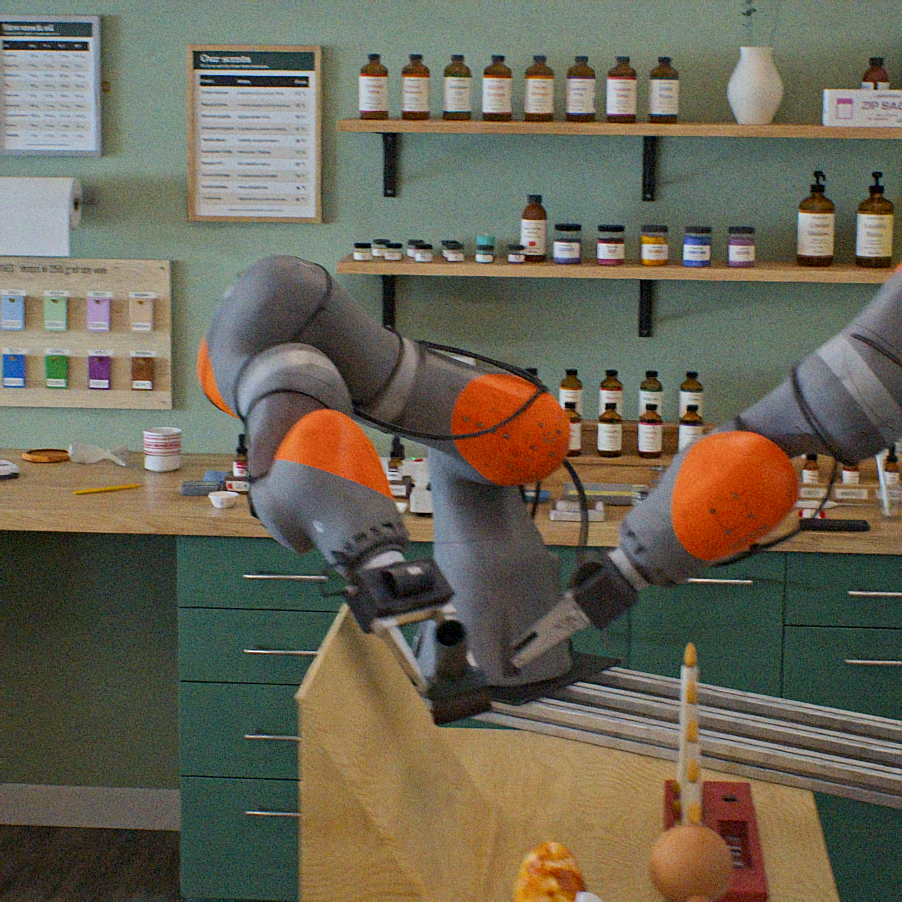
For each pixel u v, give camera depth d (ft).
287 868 14.951
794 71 15.950
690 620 14.440
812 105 15.982
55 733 17.256
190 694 14.790
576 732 10.293
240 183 16.371
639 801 9.486
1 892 15.989
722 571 14.367
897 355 8.083
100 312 16.538
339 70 16.199
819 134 15.299
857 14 15.847
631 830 9.132
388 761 8.234
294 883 14.965
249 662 14.720
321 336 9.898
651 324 16.346
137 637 17.069
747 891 8.172
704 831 7.363
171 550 16.928
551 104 15.666
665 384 16.415
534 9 16.015
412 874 7.791
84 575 17.015
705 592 14.400
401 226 16.362
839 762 9.634
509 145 16.198
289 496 8.758
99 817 17.300
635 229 16.234
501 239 16.322
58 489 15.338
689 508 8.196
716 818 8.934
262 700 14.758
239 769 14.855
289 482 8.761
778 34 15.914
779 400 8.384
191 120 16.293
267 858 14.949
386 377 10.140
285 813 14.737
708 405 16.417
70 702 17.202
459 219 16.320
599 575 8.252
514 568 10.655
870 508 14.993
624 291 16.319
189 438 16.764
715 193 16.144
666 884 7.317
